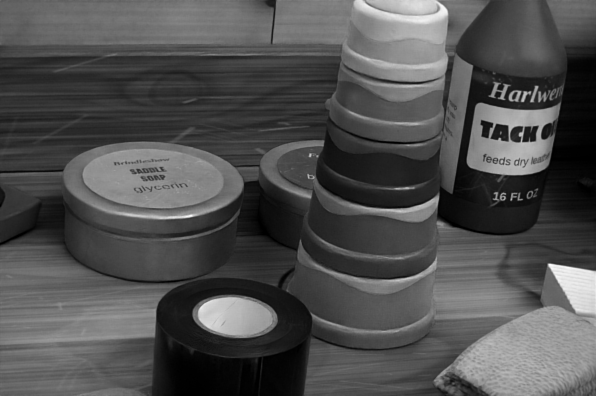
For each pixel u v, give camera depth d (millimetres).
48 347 736
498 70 865
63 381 704
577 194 993
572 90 1024
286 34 965
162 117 941
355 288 750
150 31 935
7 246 833
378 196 730
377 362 753
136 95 928
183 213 795
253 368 653
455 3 990
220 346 656
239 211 841
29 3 902
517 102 871
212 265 825
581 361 698
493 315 814
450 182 914
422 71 708
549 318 733
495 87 869
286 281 828
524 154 889
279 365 660
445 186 920
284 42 967
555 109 890
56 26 915
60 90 911
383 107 714
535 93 870
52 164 934
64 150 932
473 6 995
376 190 729
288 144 918
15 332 743
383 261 743
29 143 922
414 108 717
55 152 931
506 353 696
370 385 730
